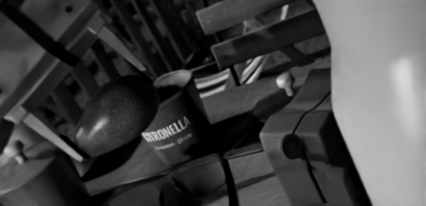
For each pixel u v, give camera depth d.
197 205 0.519
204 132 0.613
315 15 1.094
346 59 0.204
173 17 2.660
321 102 0.391
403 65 0.182
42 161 0.565
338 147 0.361
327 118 0.355
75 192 0.589
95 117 0.442
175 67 2.523
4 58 0.456
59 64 0.476
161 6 2.567
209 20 1.166
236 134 0.615
